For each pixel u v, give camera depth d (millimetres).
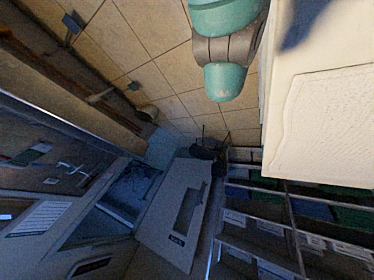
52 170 986
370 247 990
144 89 1316
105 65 1150
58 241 1004
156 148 3248
